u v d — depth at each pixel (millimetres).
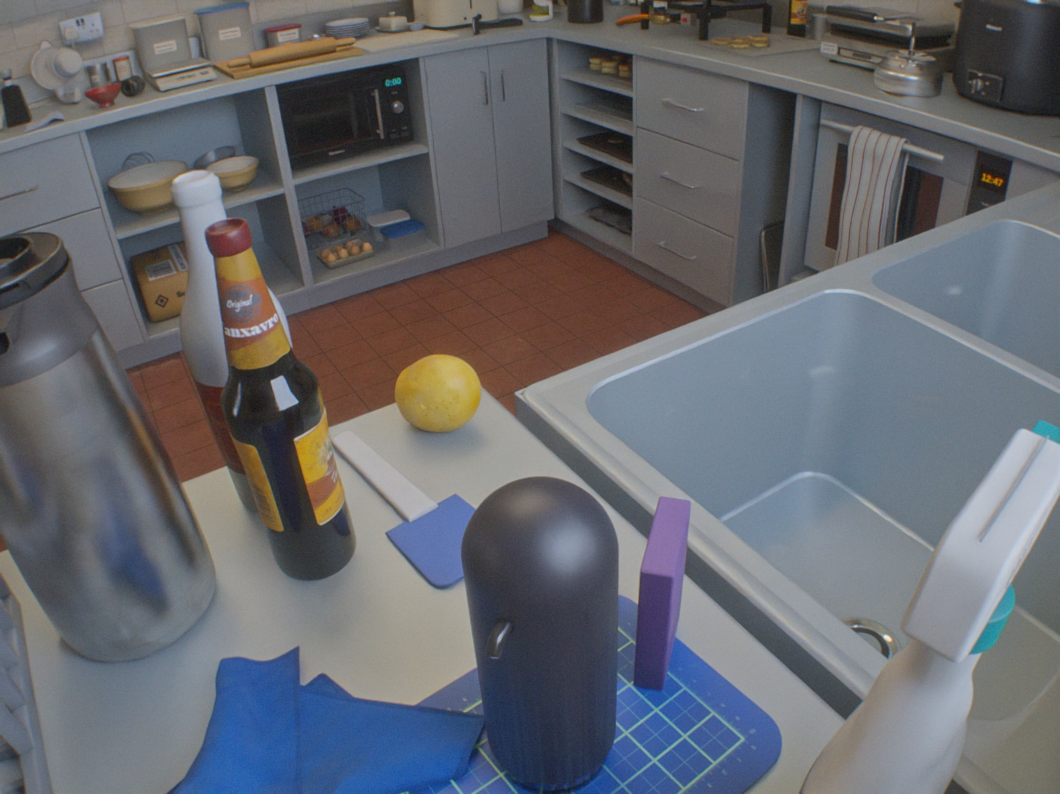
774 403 972
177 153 2878
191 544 525
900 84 1793
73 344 419
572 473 672
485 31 2802
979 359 811
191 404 2423
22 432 407
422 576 579
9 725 412
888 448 964
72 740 459
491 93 2860
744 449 977
